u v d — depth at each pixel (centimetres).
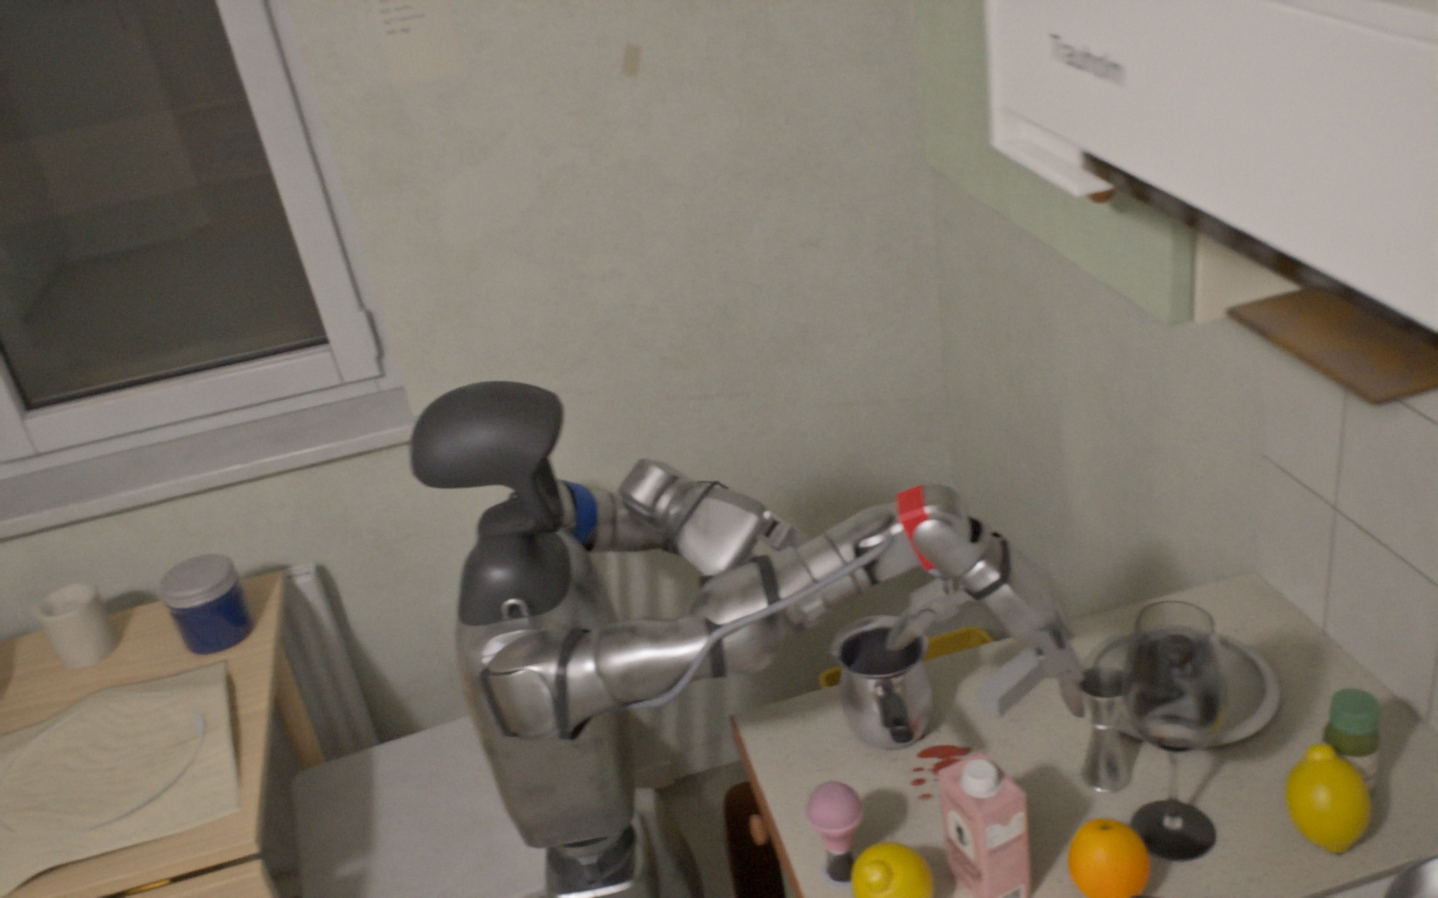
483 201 196.3
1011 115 68.2
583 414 216.3
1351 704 110.9
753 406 223.4
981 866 106.3
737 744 134.4
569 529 134.0
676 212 204.4
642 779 253.1
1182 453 154.4
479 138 192.1
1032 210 93.3
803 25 196.1
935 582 111.7
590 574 126.8
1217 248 77.0
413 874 183.7
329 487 211.3
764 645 106.6
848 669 122.9
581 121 194.5
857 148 206.9
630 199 201.6
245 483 207.6
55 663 192.3
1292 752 120.5
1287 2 43.5
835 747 129.2
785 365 221.3
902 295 220.7
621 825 130.9
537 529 117.1
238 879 152.9
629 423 219.1
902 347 225.3
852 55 200.0
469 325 204.6
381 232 194.8
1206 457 149.3
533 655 109.1
